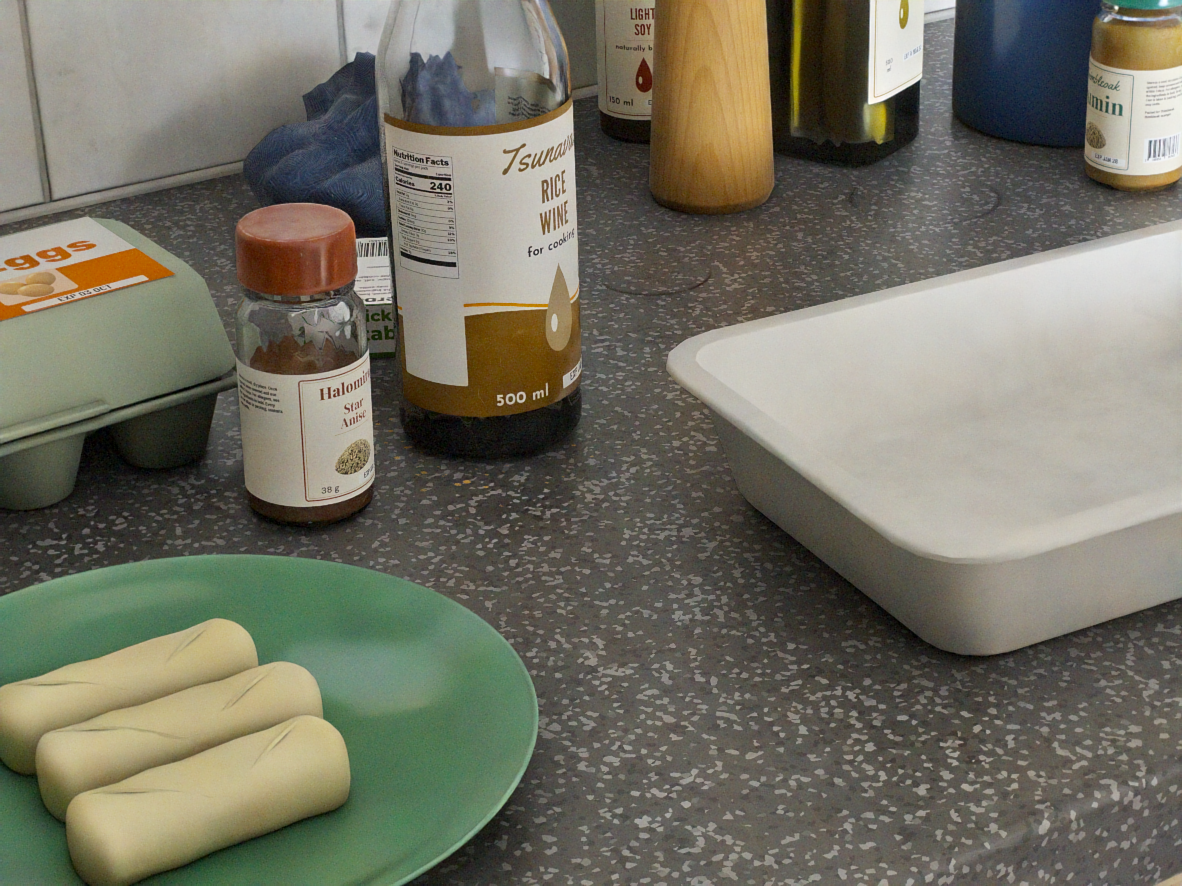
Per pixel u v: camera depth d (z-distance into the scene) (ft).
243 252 2.546
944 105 3.907
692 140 3.453
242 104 3.705
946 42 4.213
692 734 2.276
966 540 2.256
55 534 2.678
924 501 2.654
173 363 2.723
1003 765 2.213
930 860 2.088
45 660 2.372
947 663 2.375
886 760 2.227
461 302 2.701
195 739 2.162
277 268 2.529
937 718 2.287
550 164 2.669
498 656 2.296
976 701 2.312
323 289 2.545
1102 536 2.330
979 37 3.714
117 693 2.227
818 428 2.759
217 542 2.649
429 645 2.351
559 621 2.472
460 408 2.760
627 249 3.388
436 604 2.387
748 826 2.141
